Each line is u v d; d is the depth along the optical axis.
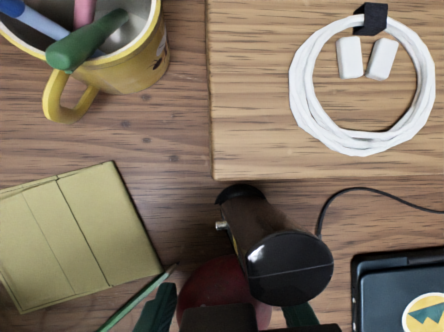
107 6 0.223
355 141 0.161
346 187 0.280
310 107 0.159
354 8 0.161
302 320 0.169
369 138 0.171
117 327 0.263
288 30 0.157
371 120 0.170
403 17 0.165
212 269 0.227
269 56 0.157
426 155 0.178
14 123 0.232
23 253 0.237
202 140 0.255
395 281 0.277
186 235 0.263
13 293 0.245
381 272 0.275
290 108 0.162
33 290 0.241
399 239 0.296
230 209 0.211
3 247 0.234
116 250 0.247
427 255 0.286
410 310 0.283
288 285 0.137
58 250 0.239
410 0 0.165
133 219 0.246
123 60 0.157
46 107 0.163
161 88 0.246
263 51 0.156
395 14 0.165
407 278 0.279
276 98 0.160
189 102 0.250
